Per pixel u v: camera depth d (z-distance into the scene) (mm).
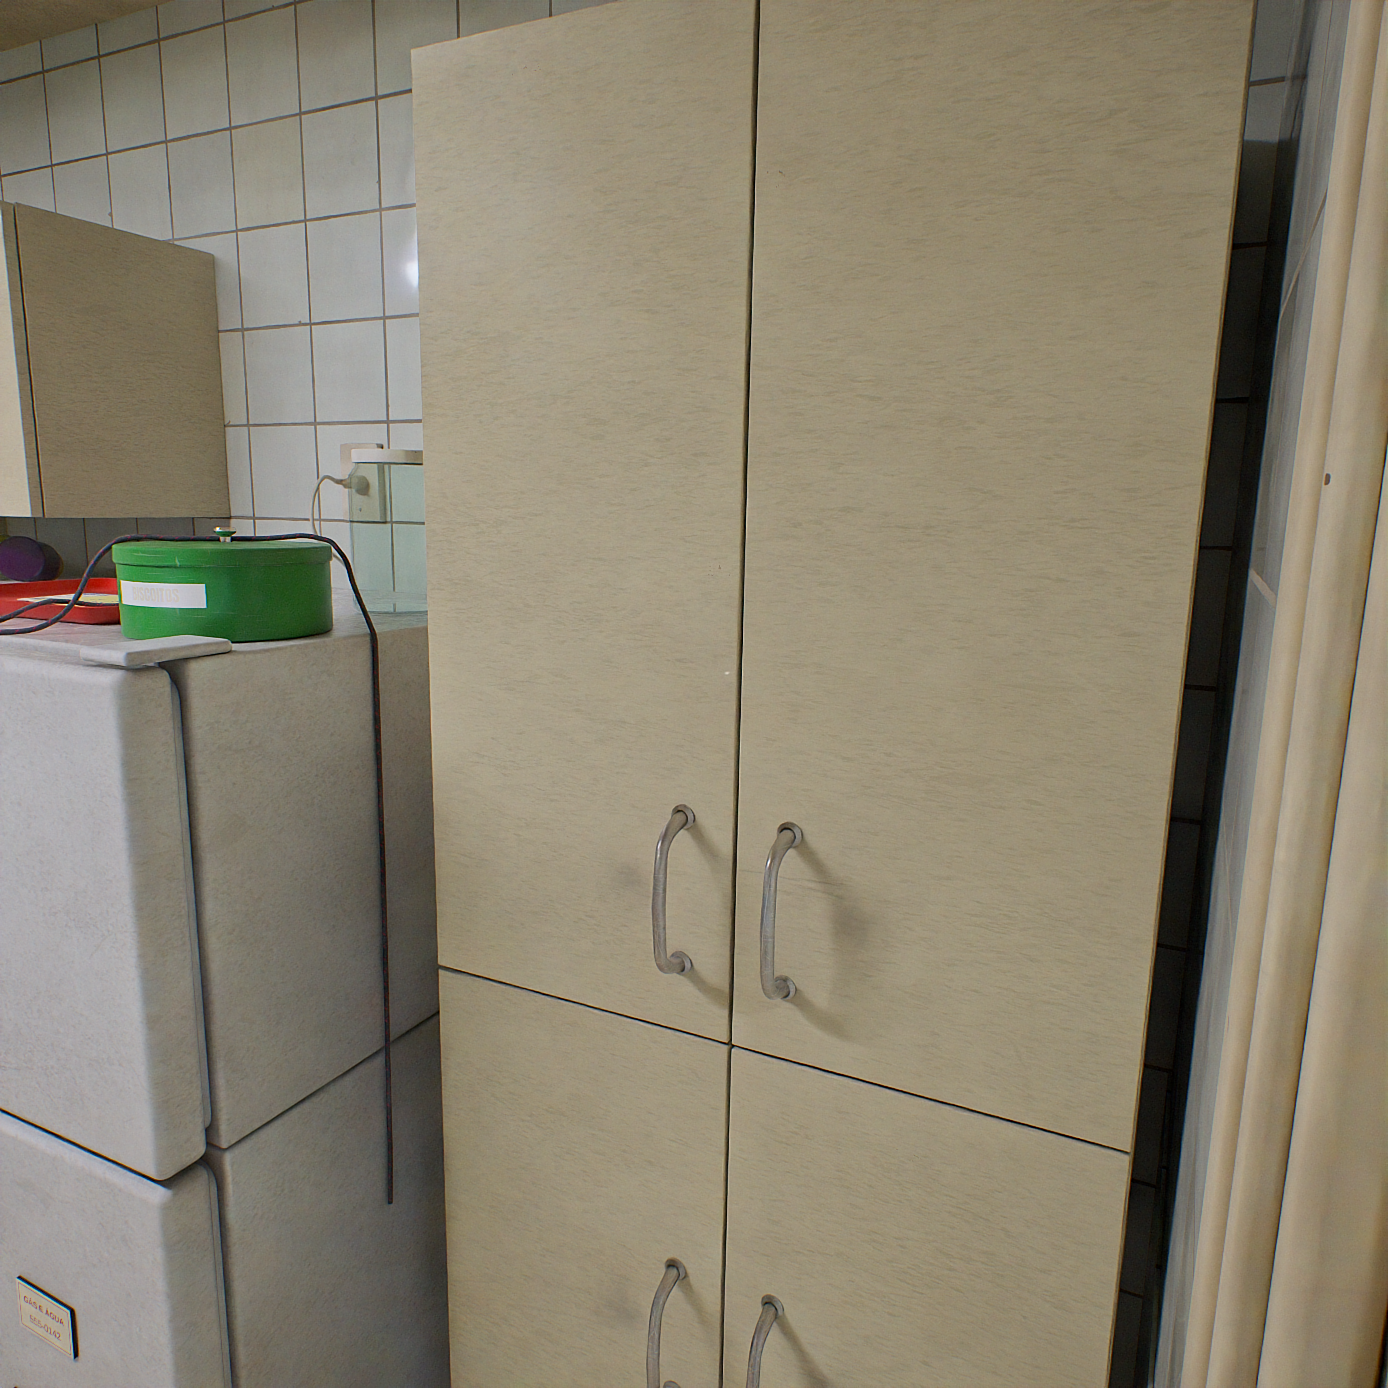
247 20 1537
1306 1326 119
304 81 1507
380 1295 1151
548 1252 972
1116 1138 713
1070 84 624
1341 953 112
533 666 873
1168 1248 749
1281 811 119
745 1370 889
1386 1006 110
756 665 779
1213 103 593
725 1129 861
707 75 725
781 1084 828
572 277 798
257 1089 962
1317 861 115
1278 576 402
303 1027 1007
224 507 1705
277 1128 989
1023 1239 755
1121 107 614
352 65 1464
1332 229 137
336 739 1009
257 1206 976
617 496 811
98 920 857
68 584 1368
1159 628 650
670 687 816
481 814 925
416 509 1538
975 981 741
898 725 737
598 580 831
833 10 680
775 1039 824
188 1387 925
